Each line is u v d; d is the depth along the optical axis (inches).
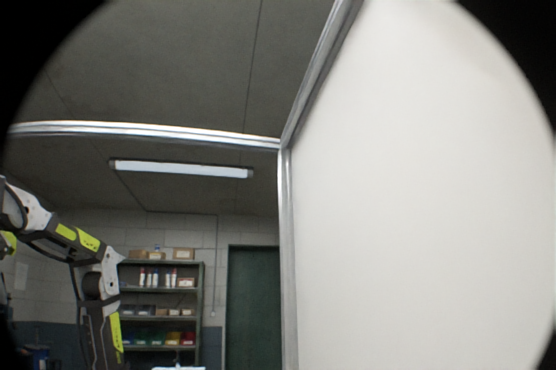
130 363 109.66
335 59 21.75
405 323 12.29
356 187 17.73
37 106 54.69
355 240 17.55
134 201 118.75
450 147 10.04
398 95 13.38
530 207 6.84
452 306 9.65
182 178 98.66
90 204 119.88
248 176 91.69
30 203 13.10
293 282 30.70
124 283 110.07
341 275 19.34
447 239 10.13
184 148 79.50
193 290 112.12
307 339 25.89
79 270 19.80
